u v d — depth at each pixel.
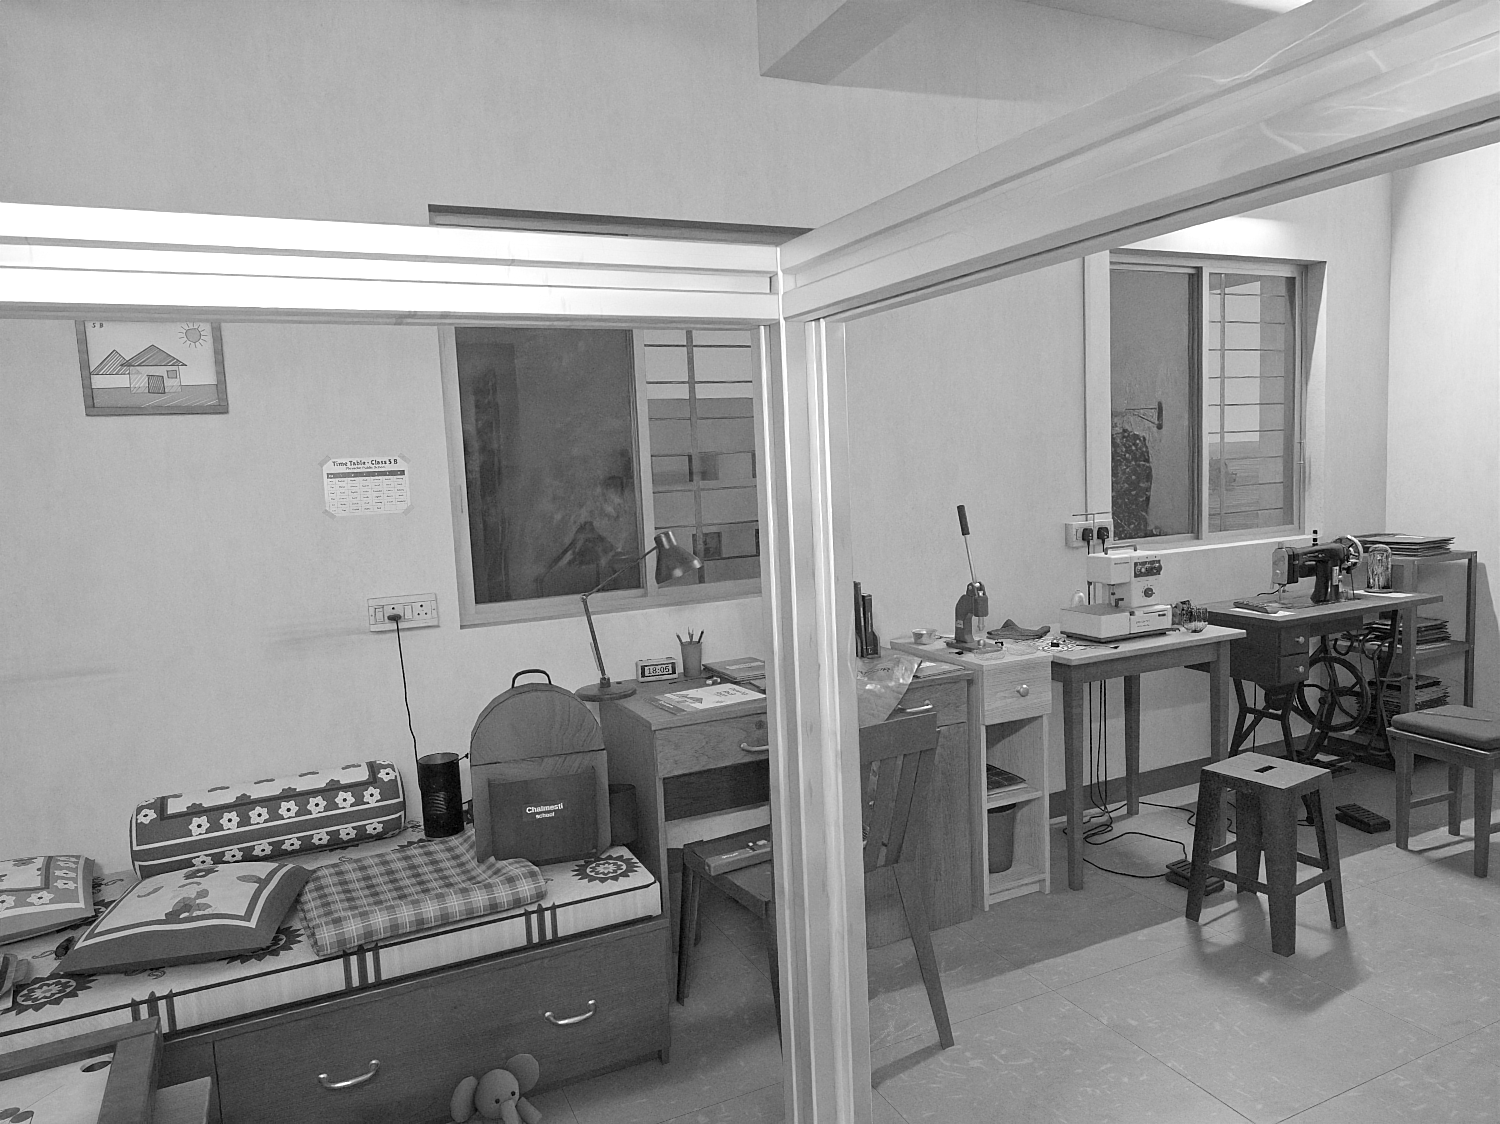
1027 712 3.008
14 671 2.360
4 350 2.306
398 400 2.675
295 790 2.449
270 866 2.188
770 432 0.565
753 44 3.028
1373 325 4.332
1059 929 2.886
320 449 2.604
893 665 2.853
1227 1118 2.051
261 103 2.488
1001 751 3.259
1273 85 0.281
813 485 0.561
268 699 2.595
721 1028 2.460
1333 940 2.753
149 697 2.481
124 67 2.363
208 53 2.433
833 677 0.568
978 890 3.040
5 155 2.280
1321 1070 2.192
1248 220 3.966
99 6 2.334
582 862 2.364
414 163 2.649
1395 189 4.306
